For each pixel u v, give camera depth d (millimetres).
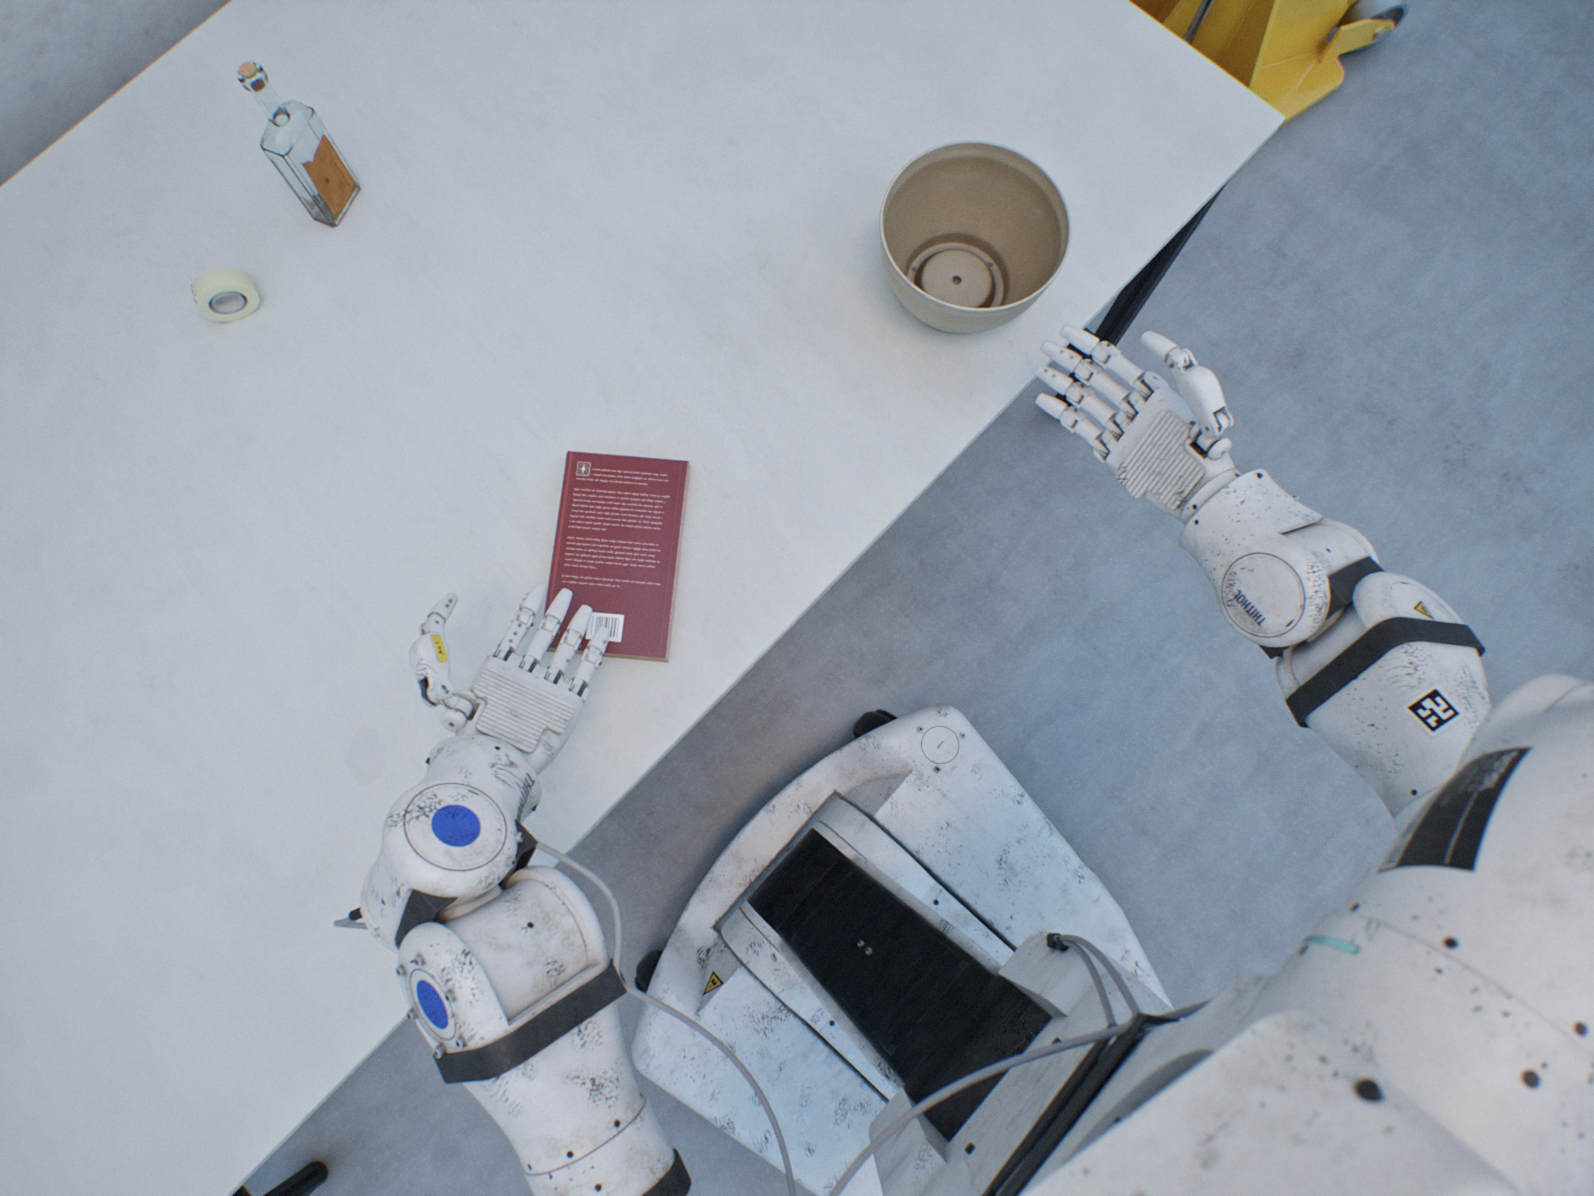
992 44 1020
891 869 1078
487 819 607
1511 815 324
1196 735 1561
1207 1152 255
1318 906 1501
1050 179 865
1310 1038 268
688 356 952
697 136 1005
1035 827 1170
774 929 1076
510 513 922
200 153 1016
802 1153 1100
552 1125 558
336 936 845
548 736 714
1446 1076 288
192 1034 830
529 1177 569
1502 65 1811
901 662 1598
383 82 1029
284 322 971
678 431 936
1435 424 1663
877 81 1014
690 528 915
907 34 1025
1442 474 1643
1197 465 753
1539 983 294
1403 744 630
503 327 964
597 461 911
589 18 1039
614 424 939
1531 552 1611
